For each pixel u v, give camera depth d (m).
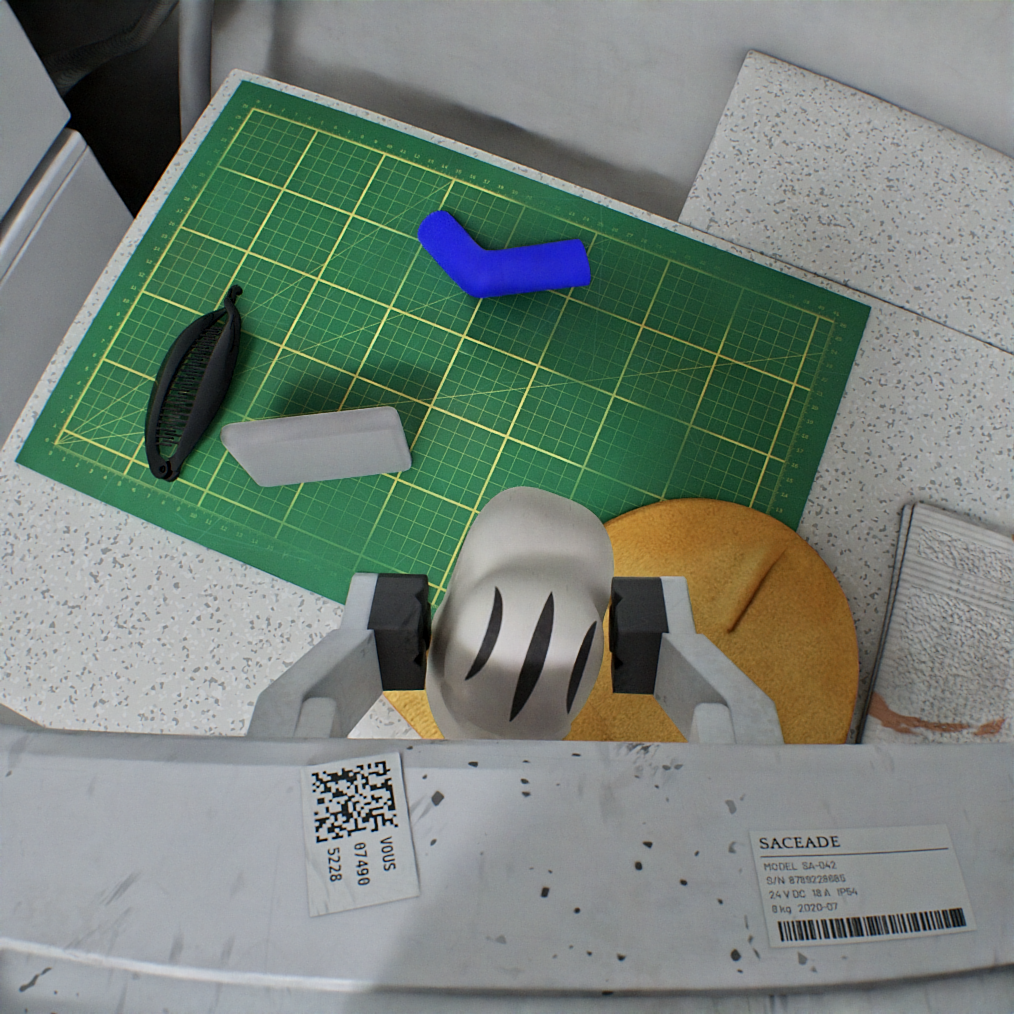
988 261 0.589
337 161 0.594
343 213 0.584
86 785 0.131
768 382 0.559
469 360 0.559
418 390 0.553
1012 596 0.519
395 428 0.470
